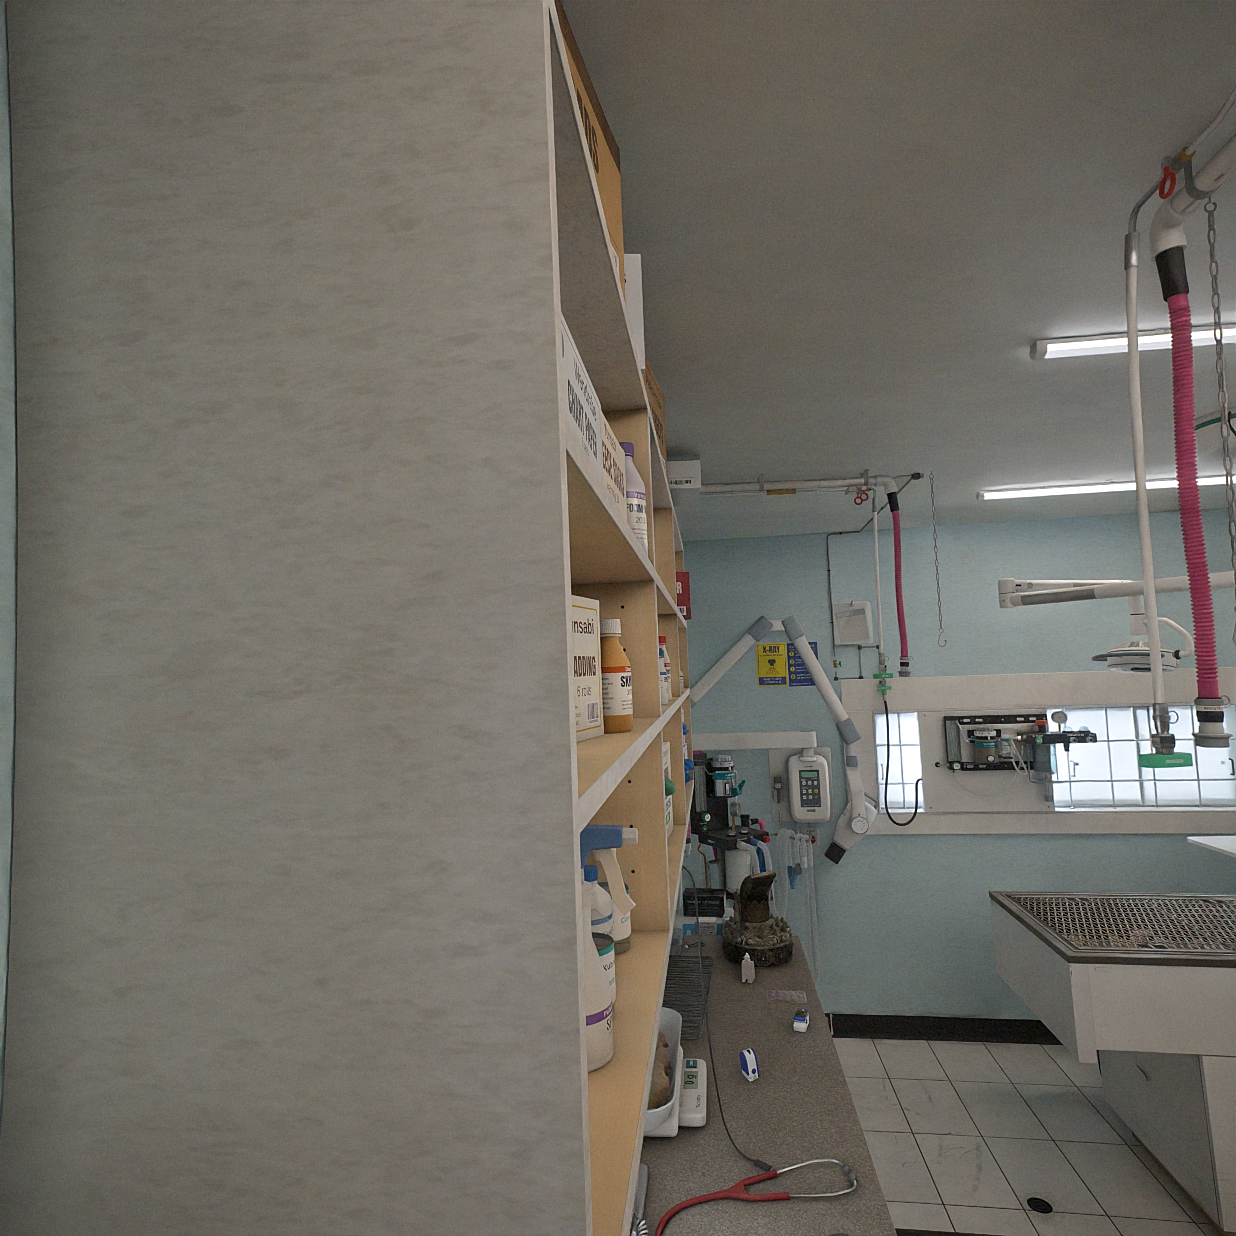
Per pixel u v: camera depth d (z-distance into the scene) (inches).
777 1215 51.94
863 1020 148.99
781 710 154.18
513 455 16.41
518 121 16.82
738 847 127.63
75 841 17.03
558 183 24.01
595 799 18.96
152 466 17.35
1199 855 144.15
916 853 149.70
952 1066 138.11
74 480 17.54
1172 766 42.53
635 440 44.64
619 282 31.26
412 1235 15.70
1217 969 95.37
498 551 16.33
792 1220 51.46
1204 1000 95.34
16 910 17.09
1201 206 46.64
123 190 17.81
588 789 18.09
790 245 48.14
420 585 16.48
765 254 49.04
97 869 16.94
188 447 17.28
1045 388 76.34
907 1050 143.91
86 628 17.30
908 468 105.56
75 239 17.87
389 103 17.19
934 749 149.39
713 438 87.68
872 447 94.32
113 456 17.47
